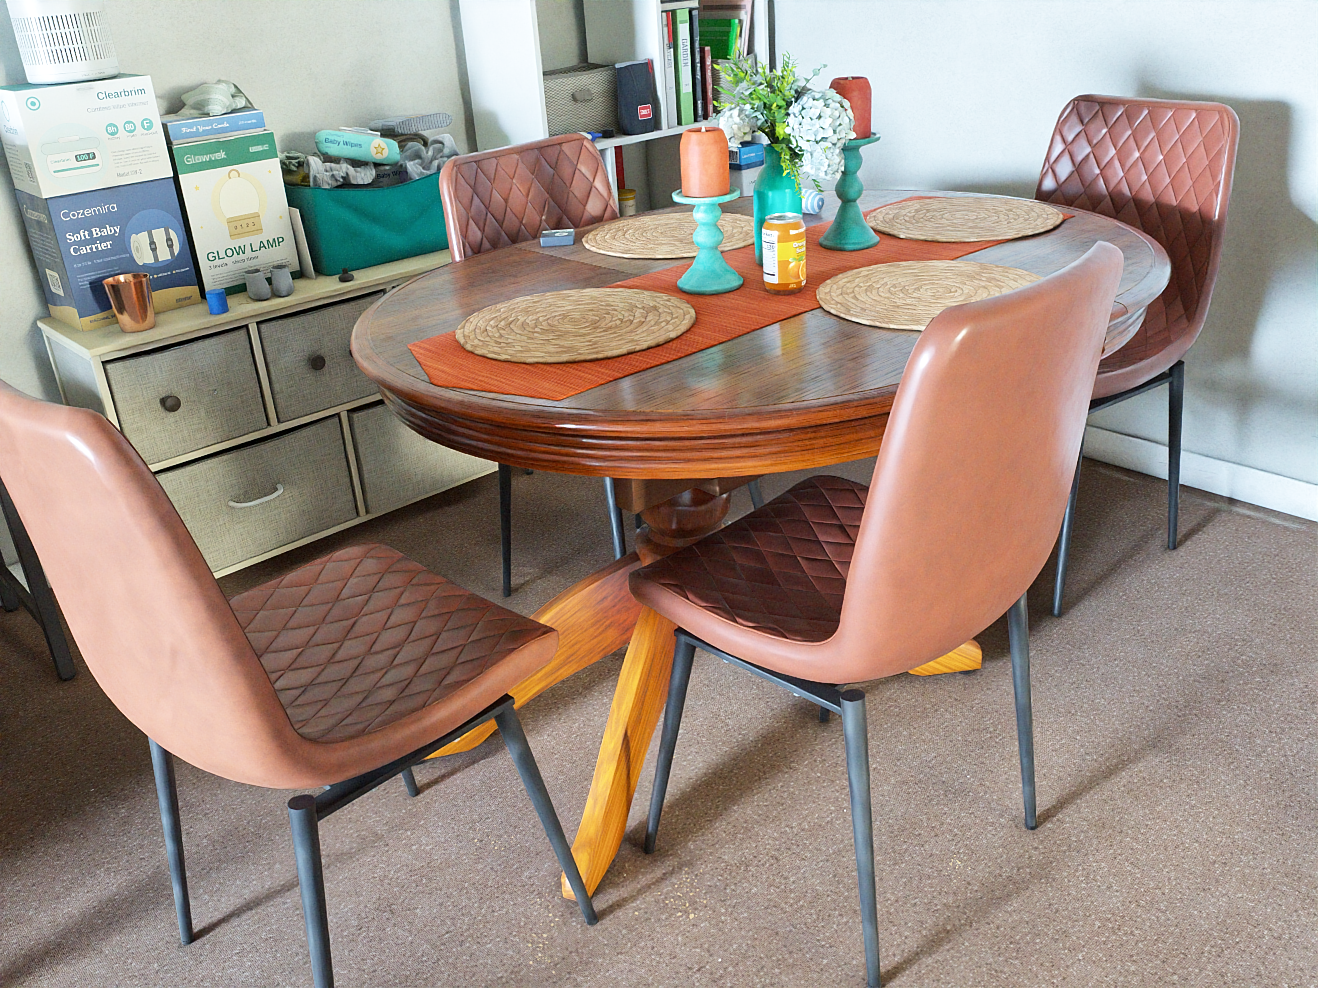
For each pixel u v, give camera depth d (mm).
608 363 1563
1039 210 2181
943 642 1364
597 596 1974
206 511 2546
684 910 1684
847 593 1297
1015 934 1604
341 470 2743
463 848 1831
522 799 1928
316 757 1242
